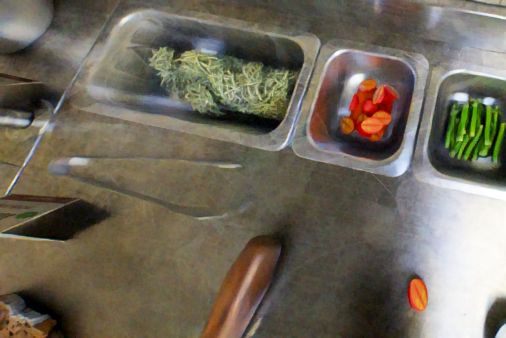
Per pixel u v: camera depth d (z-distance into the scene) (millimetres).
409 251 303
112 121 342
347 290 292
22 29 352
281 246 304
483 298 290
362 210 314
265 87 396
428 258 301
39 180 322
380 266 299
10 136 332
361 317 286
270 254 272
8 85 354
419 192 319
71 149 332
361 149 372
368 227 309
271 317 286
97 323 284
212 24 375
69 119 342
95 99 345
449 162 380
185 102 441
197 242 305
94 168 326
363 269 298
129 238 306
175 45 440
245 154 331
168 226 309
